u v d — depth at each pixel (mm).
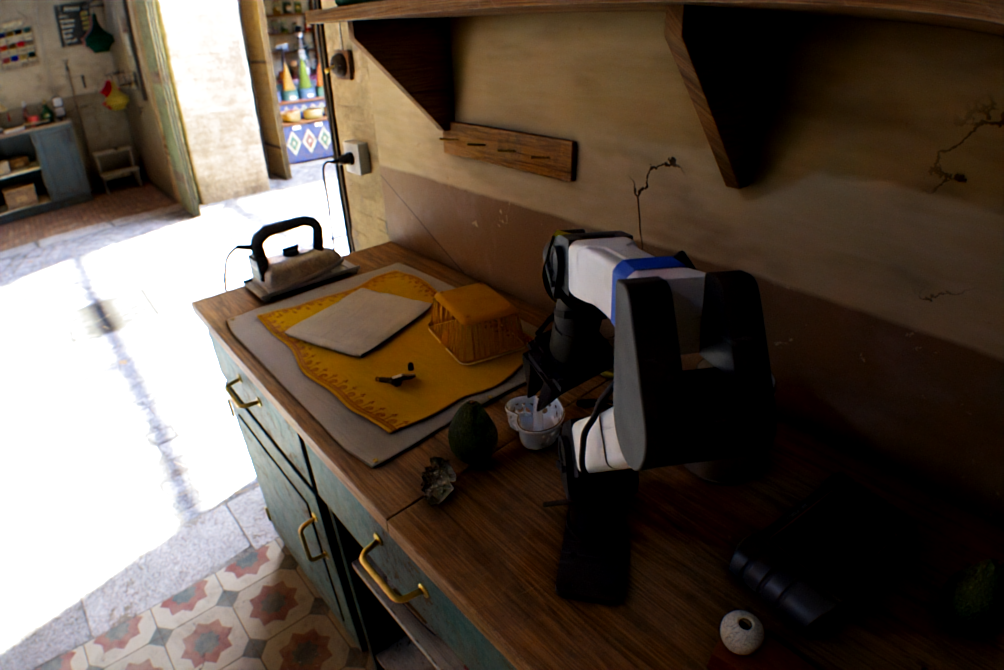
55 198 5145
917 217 609
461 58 1093
